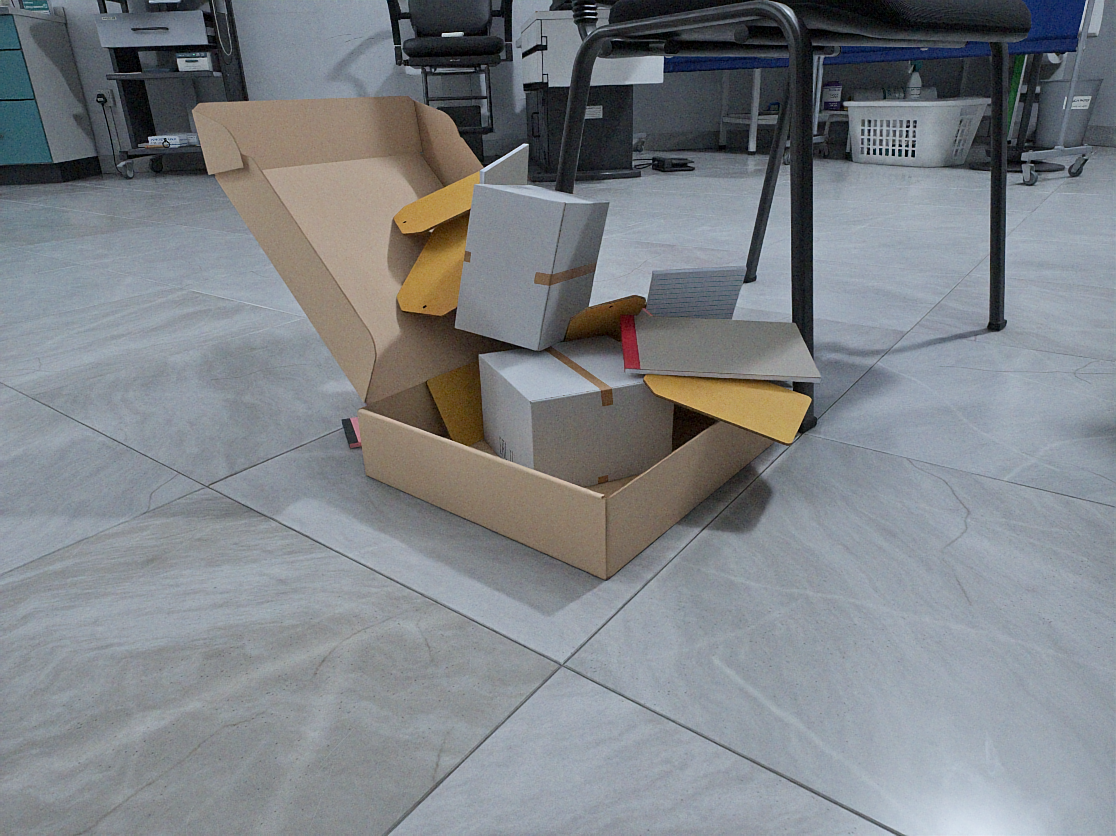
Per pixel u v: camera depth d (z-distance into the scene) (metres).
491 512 0.672
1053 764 0.433
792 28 0.752
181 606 0.594
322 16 4.180
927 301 1.335
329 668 0.524
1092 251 1.664
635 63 2.758
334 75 4.300
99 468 0.824
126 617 0.583
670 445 0.770
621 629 0.553
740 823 0.405
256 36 4.180
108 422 0.942
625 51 0.943
